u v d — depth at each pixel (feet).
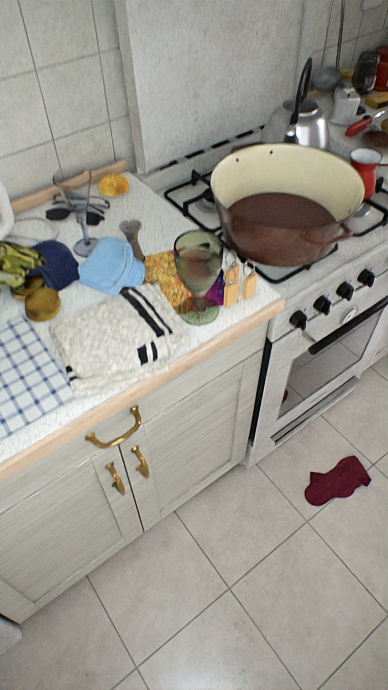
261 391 4.082
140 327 2.747
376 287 3.978
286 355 3.711
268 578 4.657
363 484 5.251
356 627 4.379
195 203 3.985
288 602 4.519
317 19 4.343
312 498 5.157
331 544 4.854
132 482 3.624
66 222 3.581
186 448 3.923
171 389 3.068
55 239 3.450
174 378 3.000
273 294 3.054
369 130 4.330
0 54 2.974
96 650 4.293
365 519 5.011
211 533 4.941
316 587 4.599
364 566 4.715
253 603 4.518
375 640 4.313
